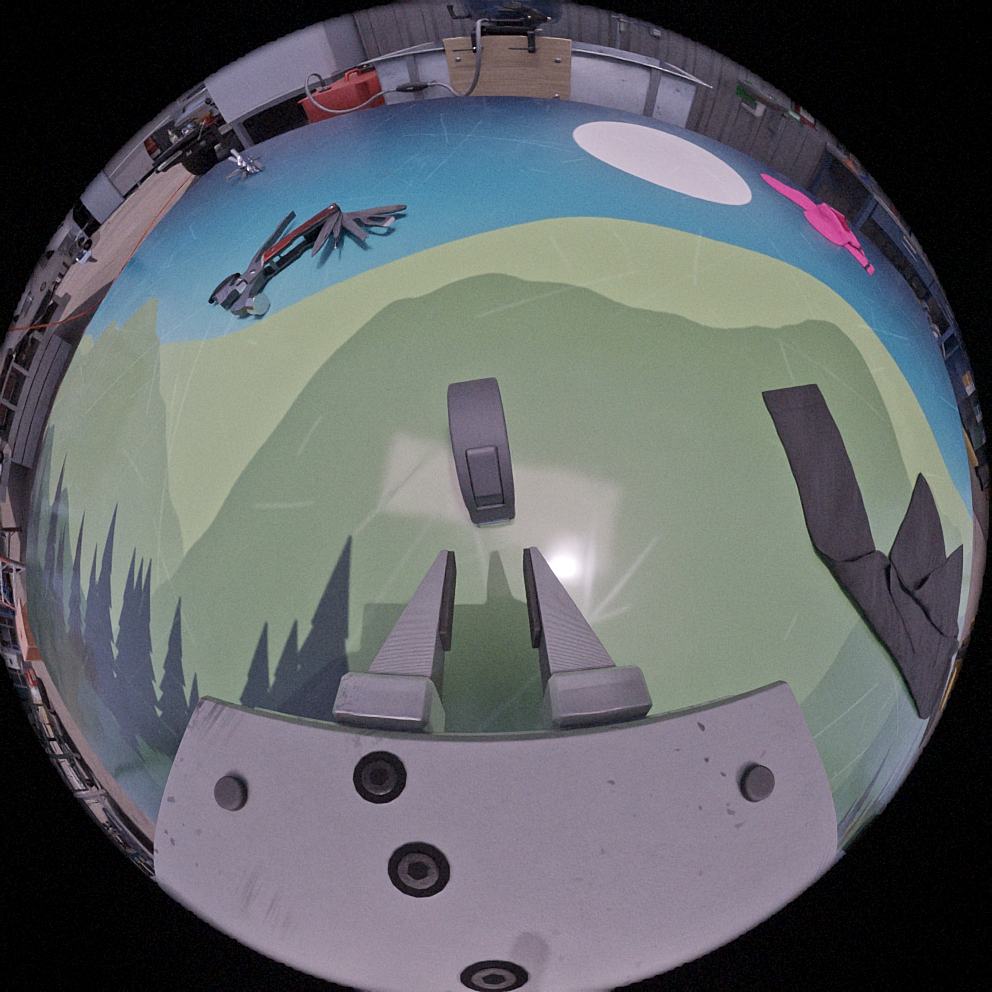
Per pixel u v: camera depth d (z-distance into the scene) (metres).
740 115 0.601
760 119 0.529
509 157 0.267
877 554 0.146
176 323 0.261
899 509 0.162
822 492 0.174
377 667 0.069
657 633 0.172
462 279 0.228
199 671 0.186
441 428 0.204
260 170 0.339
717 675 0.162
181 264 0.294
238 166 0.373
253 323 0.241
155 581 0.202
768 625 0.164
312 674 0.181
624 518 0.186
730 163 0.265
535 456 0.197
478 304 0.221
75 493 0.238
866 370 0.189
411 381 0.213
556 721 0.056
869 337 0.196
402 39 0.551
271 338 0.234
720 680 0.162
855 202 0.539
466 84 0.551
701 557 0.178
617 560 0.182
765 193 0.248
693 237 0.227
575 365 0.206
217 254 0.281
